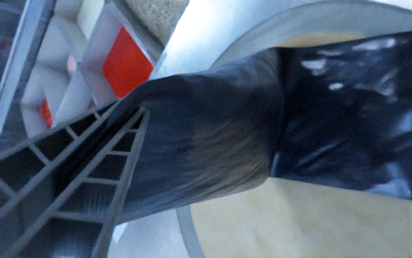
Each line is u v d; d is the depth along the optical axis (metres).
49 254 0.063
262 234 0.304
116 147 0.078
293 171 0.285
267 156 0.205
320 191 0.268
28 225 0.064
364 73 0.247
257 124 0.159
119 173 0.078
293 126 0.289
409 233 0.221
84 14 0.868
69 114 0.785
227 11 0.376
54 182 0.067
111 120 0.080
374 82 0.240
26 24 0.961
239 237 0.322
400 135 0.225
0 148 1.039
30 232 0.053
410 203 0.222
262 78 0.170
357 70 0.252
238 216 0.326
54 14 0.855
